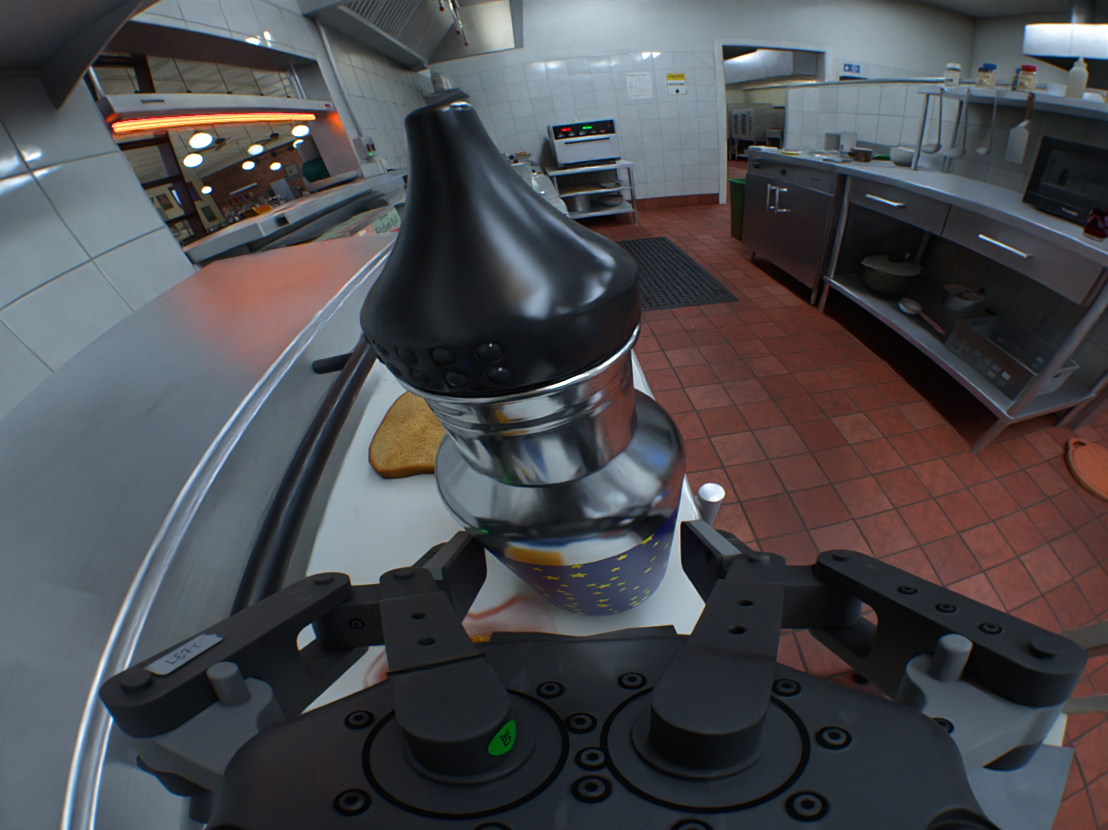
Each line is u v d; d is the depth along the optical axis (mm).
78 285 378
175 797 77
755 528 1053
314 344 338
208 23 470
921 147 1080
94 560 135
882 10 1959
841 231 1515
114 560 137
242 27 583
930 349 1199
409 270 52
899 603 51
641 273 2555
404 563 214
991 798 216
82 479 178
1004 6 1246
